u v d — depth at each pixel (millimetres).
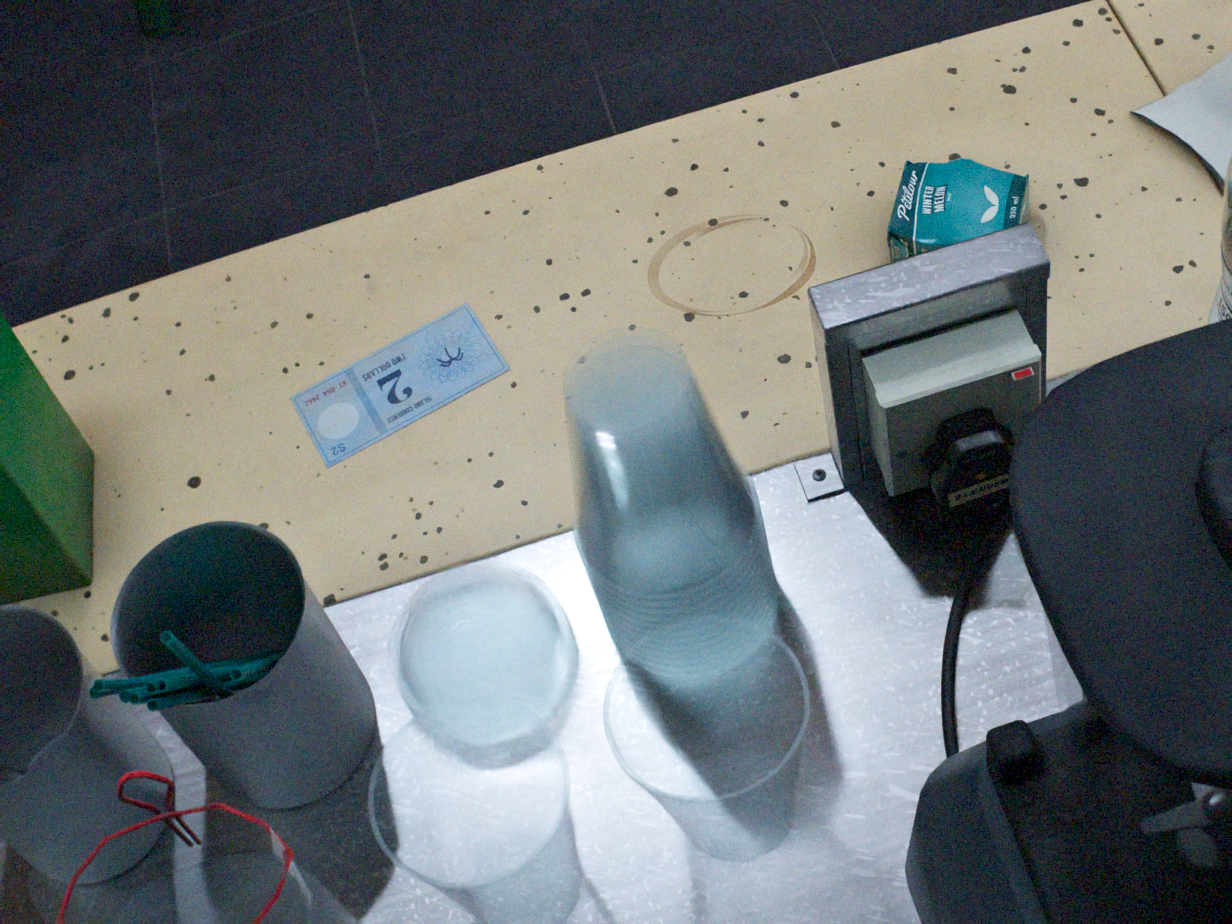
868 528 1066
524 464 1132
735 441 1129
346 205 2411
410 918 956
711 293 1193
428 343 1189
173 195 2451
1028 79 1274
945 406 984
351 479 1136
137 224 2428
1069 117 1252
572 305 1196
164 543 942
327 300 1216
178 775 1010
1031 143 1242
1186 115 1233
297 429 1160
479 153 2441
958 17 2508
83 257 2404
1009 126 1251
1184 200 1205
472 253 1227
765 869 958
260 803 989
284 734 936
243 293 1226
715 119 1276
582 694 1022
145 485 1146
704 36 2526
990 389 984
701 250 1213
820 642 1028
